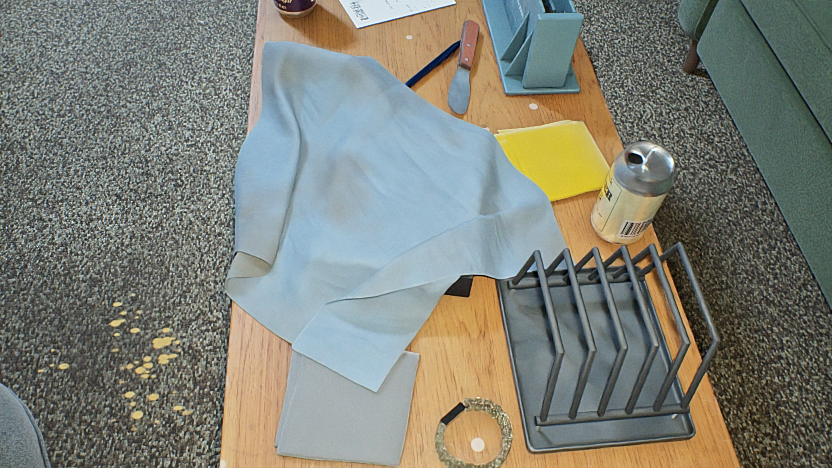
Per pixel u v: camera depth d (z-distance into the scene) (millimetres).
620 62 1588
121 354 1080
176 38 1566
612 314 545
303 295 668
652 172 653
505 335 662
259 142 803
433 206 715
